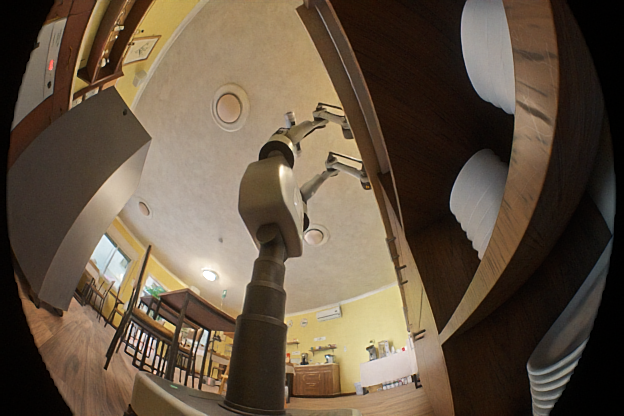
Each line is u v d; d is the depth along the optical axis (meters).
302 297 5.024
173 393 0.163
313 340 4.792
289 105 2.210
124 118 0.704
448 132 0.252
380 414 0.798
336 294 4.950
